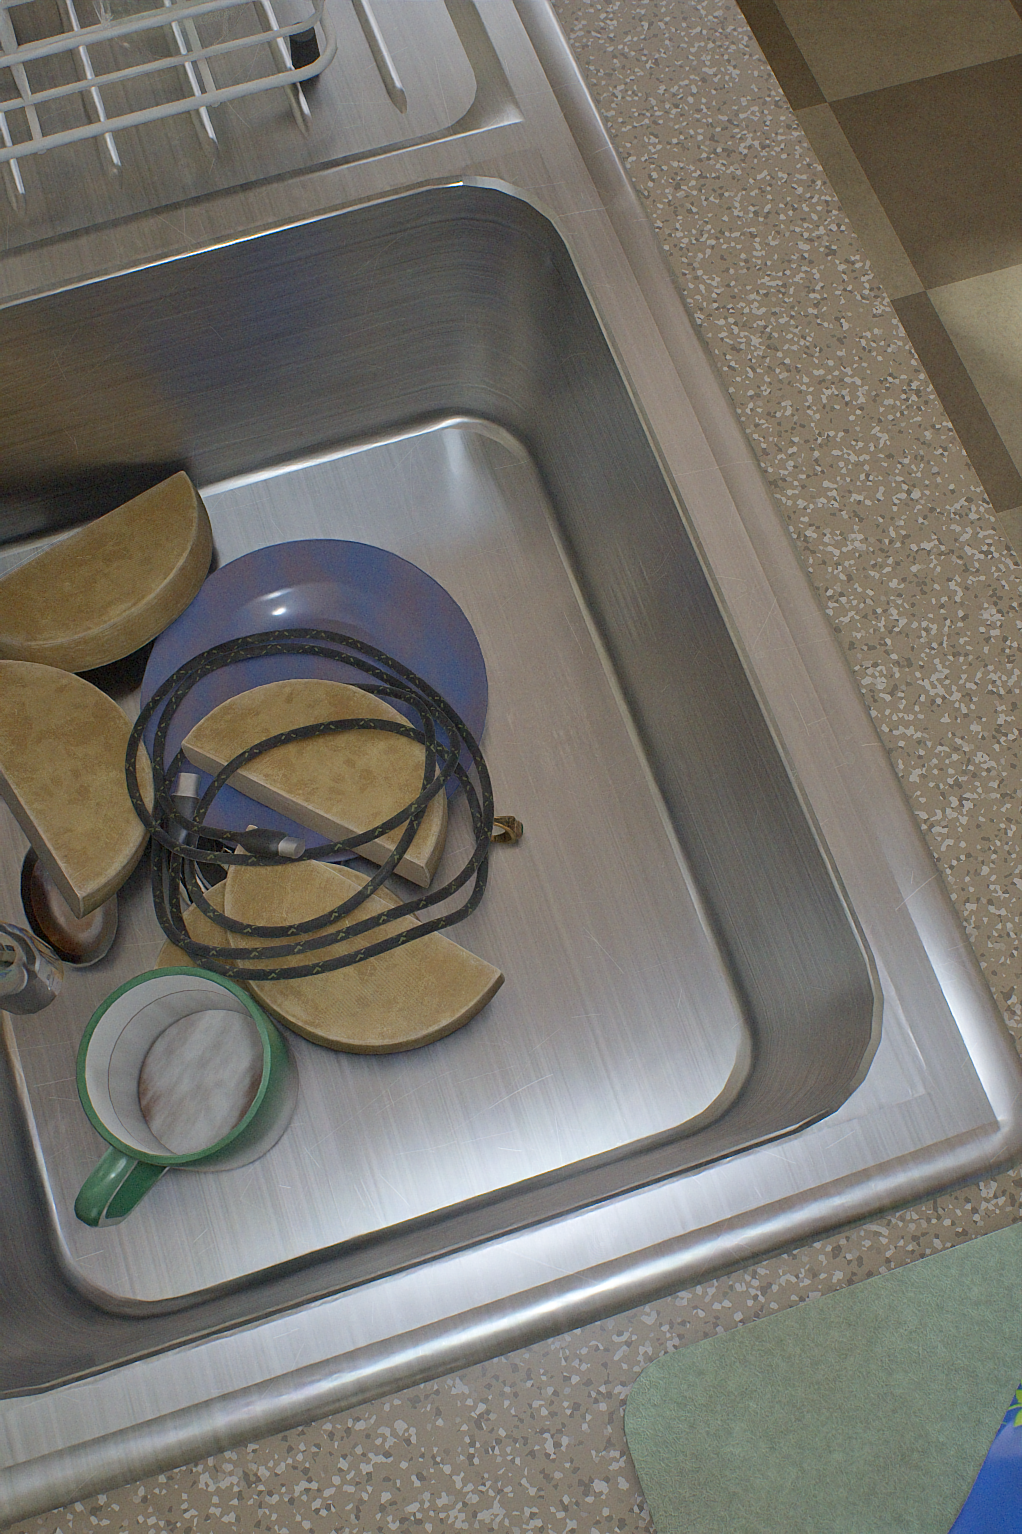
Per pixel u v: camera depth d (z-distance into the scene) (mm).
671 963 697
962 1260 489
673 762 693
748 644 563
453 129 645
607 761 729
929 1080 511
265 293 660
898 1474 468
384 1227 659
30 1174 661
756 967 658
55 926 699
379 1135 672
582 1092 678
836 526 582
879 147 1760
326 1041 635
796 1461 470
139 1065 670
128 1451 470
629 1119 674
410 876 684
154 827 675
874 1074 511
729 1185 499
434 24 669
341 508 774
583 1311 485
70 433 703
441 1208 661
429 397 772
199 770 712
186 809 690
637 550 653
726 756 614
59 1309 617
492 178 633
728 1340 481
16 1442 473
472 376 758
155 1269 653
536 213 634
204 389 707
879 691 559
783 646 563
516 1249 493
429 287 693
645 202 632
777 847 585
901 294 1692
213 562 764
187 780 696
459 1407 479
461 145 638
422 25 668
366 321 700
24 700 698
